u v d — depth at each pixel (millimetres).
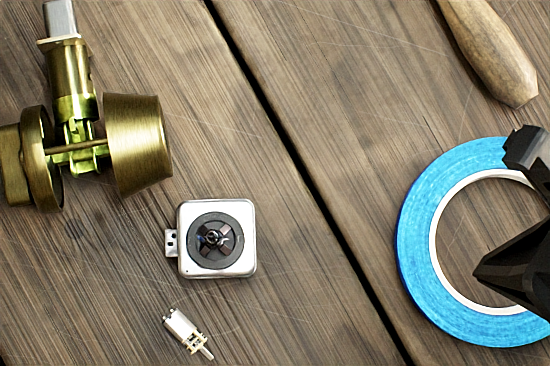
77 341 801
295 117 811
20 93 811
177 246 793
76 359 800
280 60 813
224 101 812
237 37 814
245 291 804
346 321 803
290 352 801
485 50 786
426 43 815
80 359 800
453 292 786
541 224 575
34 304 802
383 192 808
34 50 813
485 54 787
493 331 784
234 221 780
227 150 810
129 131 753
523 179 793
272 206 807
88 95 773
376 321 804
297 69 813
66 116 768
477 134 811
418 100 812
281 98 811
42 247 804
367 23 815
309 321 803
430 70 813
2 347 800
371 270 805
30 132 752
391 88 812
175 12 815
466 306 785
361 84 812
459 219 807
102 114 810
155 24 815
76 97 769
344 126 811
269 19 815
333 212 808
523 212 808
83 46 779
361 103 812
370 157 809
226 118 811
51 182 762
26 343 800
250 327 802
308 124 810
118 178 756
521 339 784
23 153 749
